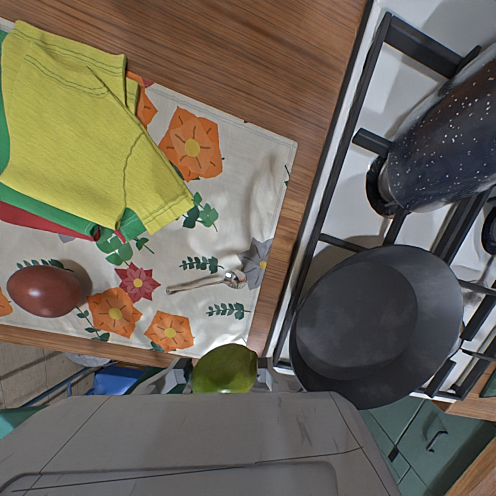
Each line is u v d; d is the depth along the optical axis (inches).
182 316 10.62
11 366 25.82
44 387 31.23
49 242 8.79
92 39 6.87
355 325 10.13
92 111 7.04
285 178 8.90
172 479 2.68
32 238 8.66
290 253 10.11
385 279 9.43
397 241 10.75
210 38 7.16
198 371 5.40
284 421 3.53
